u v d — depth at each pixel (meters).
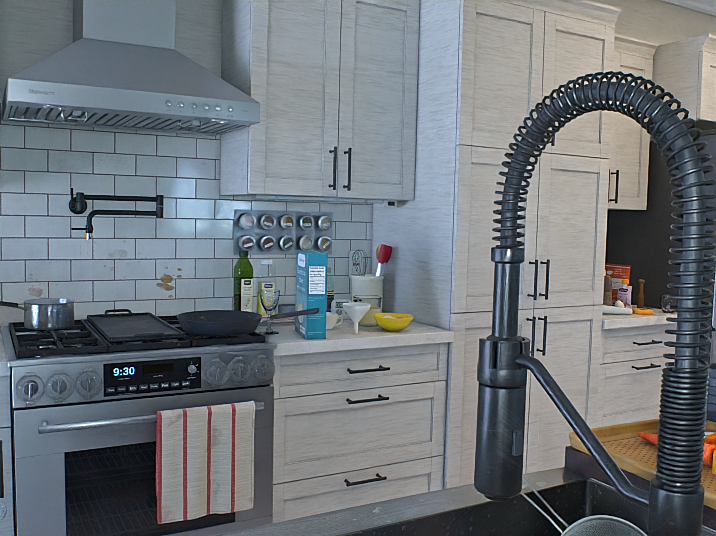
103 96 2.052
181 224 2.685
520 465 0.632
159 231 2.646
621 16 3.771
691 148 0.464
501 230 0.629
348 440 2.440
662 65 3.403
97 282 2.551
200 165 2.704
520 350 0.622
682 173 0.458
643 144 3.431
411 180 2.784
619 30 3.771
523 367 0.610
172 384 2.057
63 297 2.497
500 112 2.634
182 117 2.208
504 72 2.629
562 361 2.890
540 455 2.871
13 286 2.414
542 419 2.860
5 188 2.378
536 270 2.714
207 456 2.058
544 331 2.763
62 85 1.995
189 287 2.719
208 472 2.064
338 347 2.346
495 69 2.608
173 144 2.647
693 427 0.461
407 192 2.779
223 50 2.694
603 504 1.176
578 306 2.902
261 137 2.467
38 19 2.394
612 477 0.522
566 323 2.885
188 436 2.021
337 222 3.012
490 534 1.105
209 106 2.209
